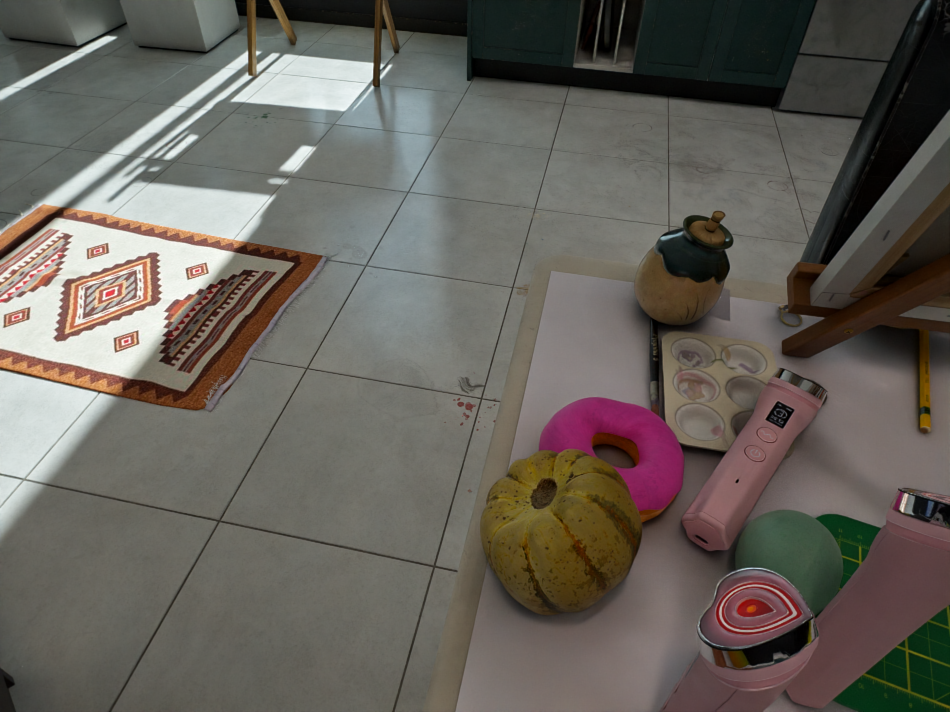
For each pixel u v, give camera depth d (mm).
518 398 530
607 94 2872
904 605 275
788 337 569
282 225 2054
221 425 1457
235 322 1707
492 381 1574
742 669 218
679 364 542
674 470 435
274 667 1082
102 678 1064
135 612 1145
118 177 2252
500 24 2761
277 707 1038
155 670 1075
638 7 3115
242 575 1199
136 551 1230
